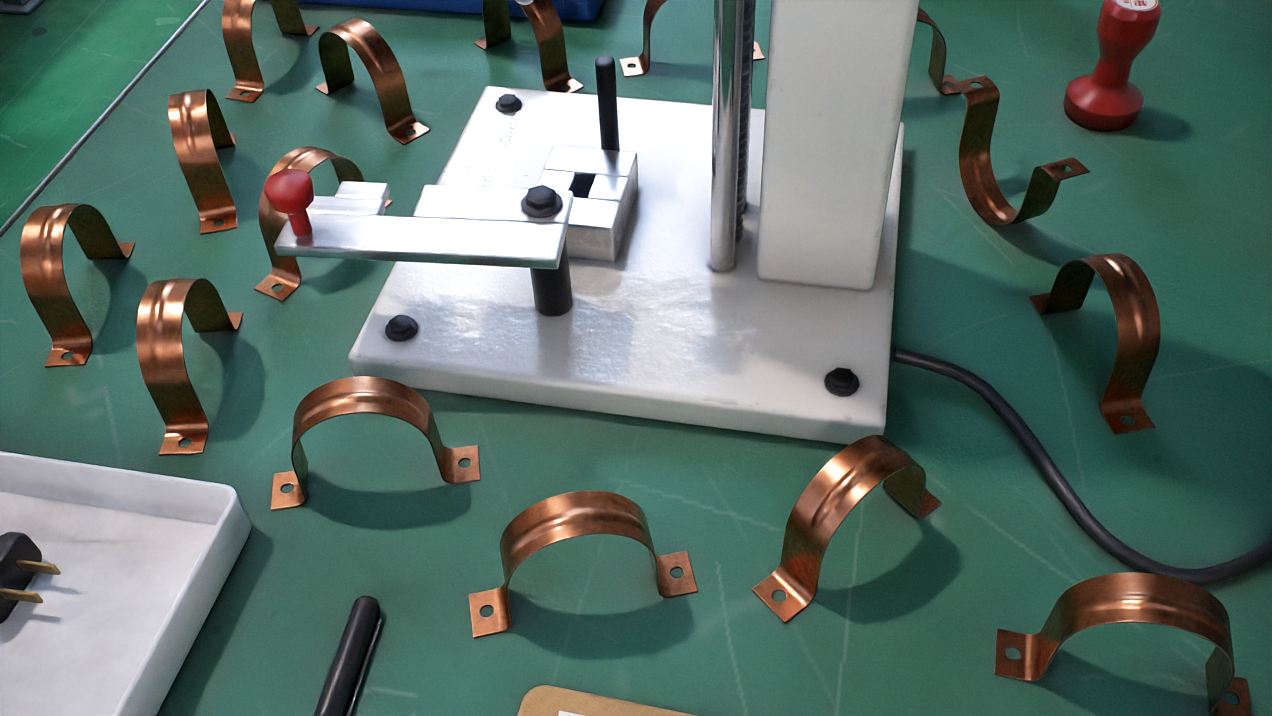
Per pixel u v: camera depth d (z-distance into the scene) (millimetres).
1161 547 443
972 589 433
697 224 558
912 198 595
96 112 2054
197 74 698
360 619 421
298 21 713
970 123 573
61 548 454
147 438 497
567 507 399
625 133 612
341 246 464
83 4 2327
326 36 644
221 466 485
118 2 2328
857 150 464
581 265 540
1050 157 615
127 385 520
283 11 710
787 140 467
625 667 415
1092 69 672
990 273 553
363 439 493
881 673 410
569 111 628
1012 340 522
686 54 697
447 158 631
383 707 407
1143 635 417
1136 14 583
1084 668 409
